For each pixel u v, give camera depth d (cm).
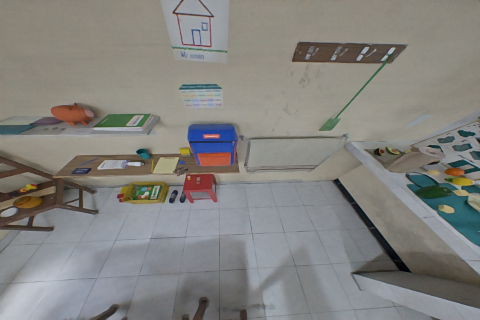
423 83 67.6
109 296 101.5
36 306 97.2
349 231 137.8
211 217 145.1
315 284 108.6
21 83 59.5
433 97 75.1
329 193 169.4
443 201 70.7
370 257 122.4
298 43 50.8
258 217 146.1
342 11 44.5
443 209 65.9
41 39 47.3
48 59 52.4
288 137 100.1
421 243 103.1
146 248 123.8
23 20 43.2
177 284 107.0
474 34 51.3
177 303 99.7
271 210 152.1
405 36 50.9
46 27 44.7
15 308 96.3
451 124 95.3
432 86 69.3
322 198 164.2
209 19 44.7
